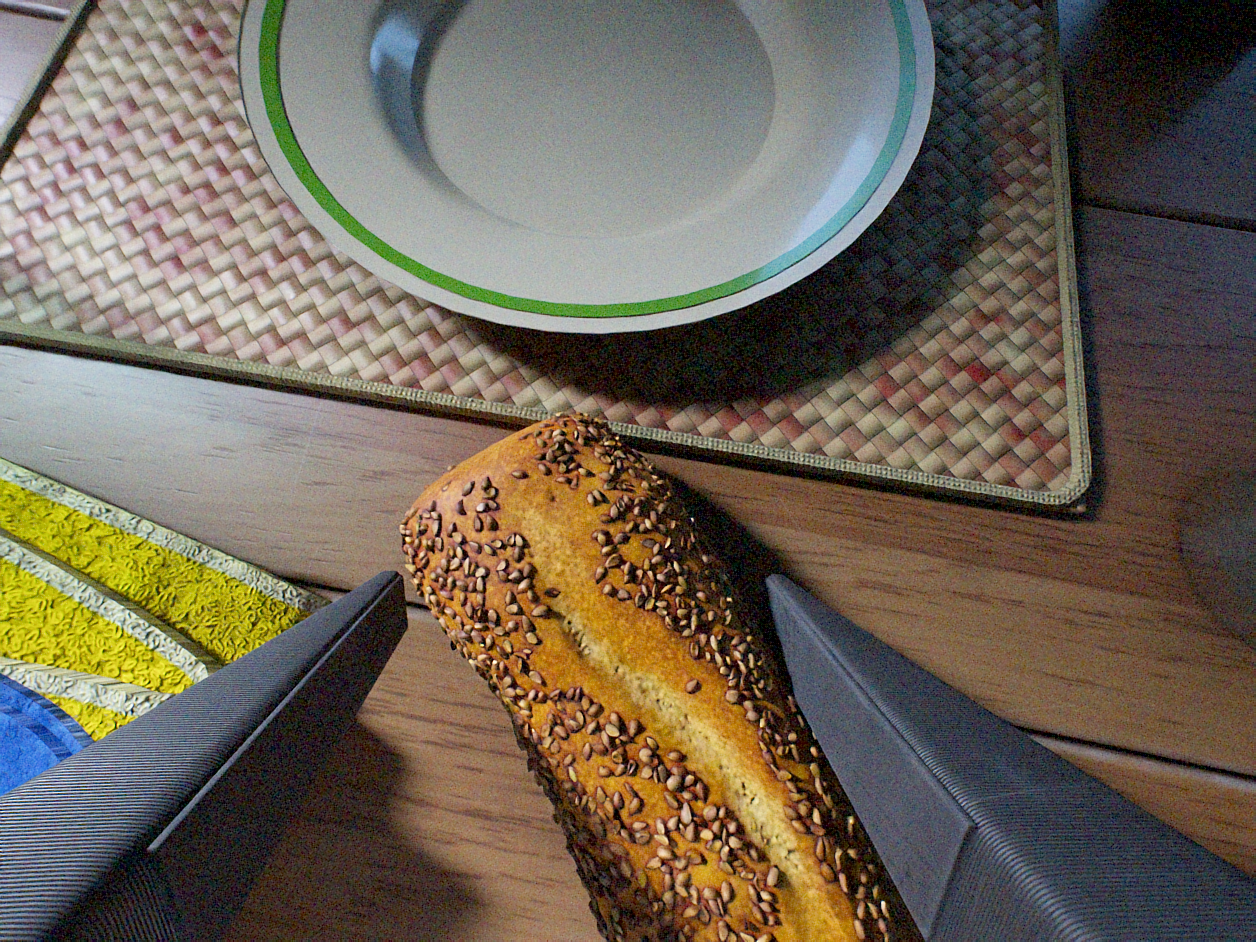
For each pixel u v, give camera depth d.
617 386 0.133
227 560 0.115
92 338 0.131
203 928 0.051
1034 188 0.153
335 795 0.111
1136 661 0.122
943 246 0.147
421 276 0.119
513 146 0.150
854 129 0.138
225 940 0.104
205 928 0.051
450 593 0.091
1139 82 0.169
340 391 0.130
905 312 0.141
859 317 0.140
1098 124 0.164
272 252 0.140
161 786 0.051
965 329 0.140
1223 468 0.135
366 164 0.132
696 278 0.124
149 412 0.132
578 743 0.085
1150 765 0.117
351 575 0.123
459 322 0.136
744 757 0.084
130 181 0.145
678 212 0.145
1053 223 0.150
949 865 0.053
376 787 0.111
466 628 0.089
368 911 0.106
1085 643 0.123
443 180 0.142
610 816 0.081
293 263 0.140
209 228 0.142
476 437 0.132
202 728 0.058
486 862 0.108
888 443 0.131
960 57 0.165
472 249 0.126
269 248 0.141
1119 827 0.050
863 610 0.124
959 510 0.131
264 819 0.060
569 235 0.141
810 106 0.144
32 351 0.135
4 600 0.102
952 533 0.129
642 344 0.136
